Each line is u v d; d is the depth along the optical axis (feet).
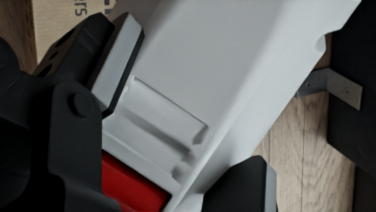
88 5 1.444
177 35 0.453
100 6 1.458
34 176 0.304
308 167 2.346
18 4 1.596
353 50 1.995
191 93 0.456
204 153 0.458
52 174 0.293
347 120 2.132
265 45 0.456
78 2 1.430
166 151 0.459
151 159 0.459
